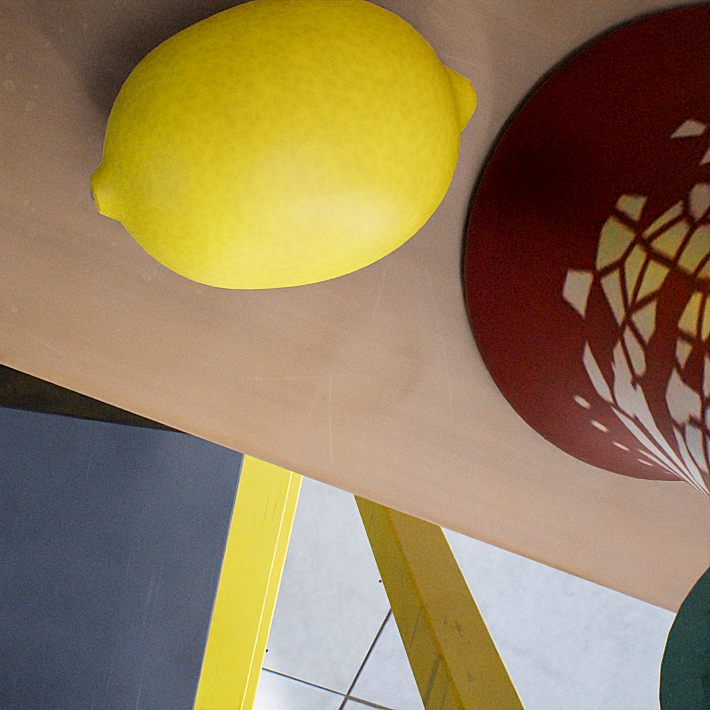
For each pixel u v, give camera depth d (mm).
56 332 277
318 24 224
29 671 837
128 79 232
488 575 1231
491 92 273
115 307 277
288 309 283
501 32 270
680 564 318
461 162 277
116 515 810
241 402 288
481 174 279
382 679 1251
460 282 286
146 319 279
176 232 225
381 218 229
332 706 1254
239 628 962
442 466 300
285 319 283
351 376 290
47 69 259
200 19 260
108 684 848
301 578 1204
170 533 819
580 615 1259
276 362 286
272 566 951
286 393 289
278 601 1208
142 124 221
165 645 845
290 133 217
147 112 221
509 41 271
